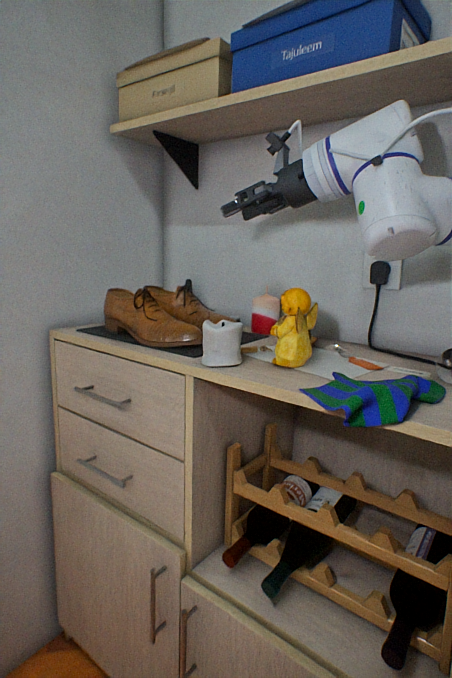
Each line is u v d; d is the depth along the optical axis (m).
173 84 0.929
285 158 0.731
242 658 0.710
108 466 0.922
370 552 0.670
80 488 0.990
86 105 1.023
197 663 0.786
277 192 0.712
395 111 0.598
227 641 0.728
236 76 0.832
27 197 0.939
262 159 1.039
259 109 0.853
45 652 1.119
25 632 1.085
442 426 0.495
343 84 0.714
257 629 0.688
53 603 1.141
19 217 0.931
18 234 0.934
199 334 0.832
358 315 0.940
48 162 0.967
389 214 0.559
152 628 0.801
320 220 0.966
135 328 0.881
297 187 0.695
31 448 1.028
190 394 0.734
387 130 0.600
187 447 0.756
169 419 0.777
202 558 0.821
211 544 0.840
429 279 0.839
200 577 0.784
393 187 0.568
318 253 0.980
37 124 0.935
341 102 0.799
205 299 1.214
